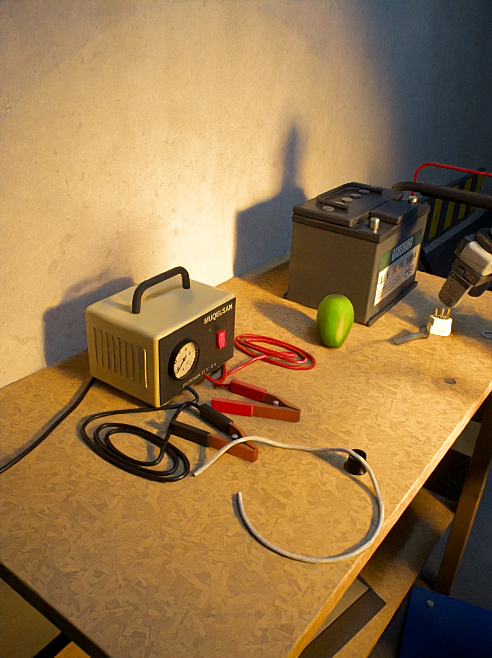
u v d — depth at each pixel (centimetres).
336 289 112.1
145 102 93.9
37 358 93.0
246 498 71.7
